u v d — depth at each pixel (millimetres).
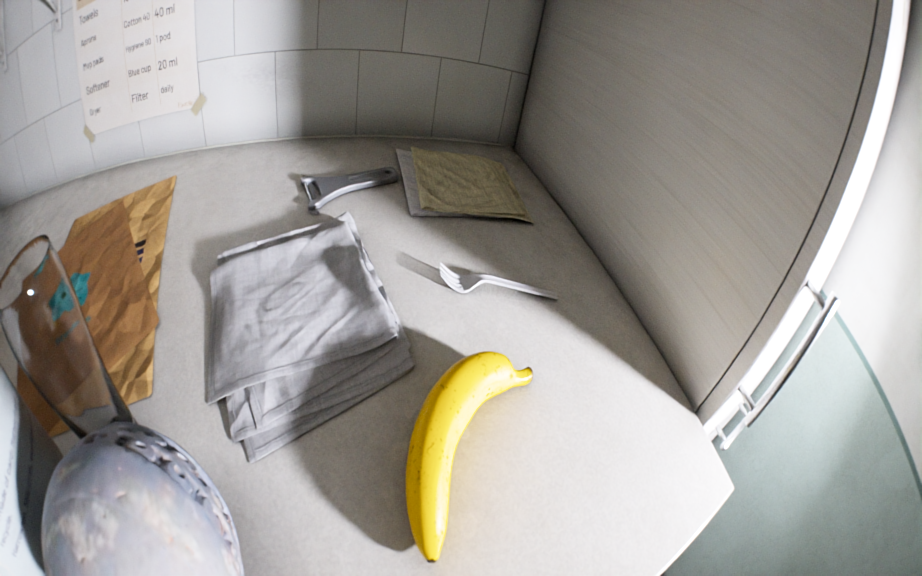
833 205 142
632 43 351
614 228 426
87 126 305
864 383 290
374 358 265
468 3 489
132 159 393
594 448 254
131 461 77
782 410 520
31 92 178
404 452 226
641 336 361
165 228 309
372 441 226
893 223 214
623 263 414
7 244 169
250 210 368
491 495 216
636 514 216
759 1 173
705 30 245
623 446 258
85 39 229
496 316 336
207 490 111
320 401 231
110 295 222
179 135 423
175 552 73
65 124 269
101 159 353
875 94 78
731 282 259
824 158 145
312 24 429
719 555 640
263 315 257
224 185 393
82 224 268
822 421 398
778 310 206
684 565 762
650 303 370
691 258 308
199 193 371
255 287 275
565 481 231
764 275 220
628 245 403
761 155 212
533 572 183
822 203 154
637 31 339
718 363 274
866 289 298
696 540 736
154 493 78
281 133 507
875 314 272
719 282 273
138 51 307
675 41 288
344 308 283
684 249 317
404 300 325
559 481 230
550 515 212
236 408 205
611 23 380
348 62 485
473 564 182
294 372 234
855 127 107
